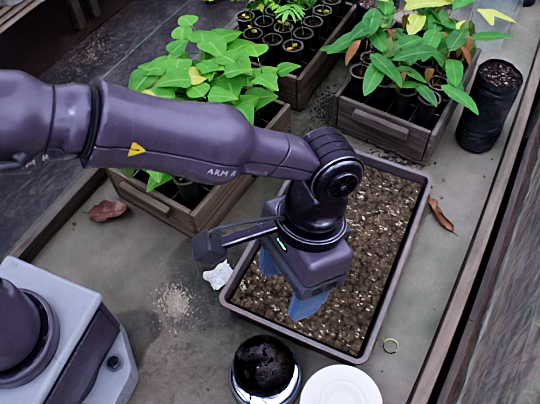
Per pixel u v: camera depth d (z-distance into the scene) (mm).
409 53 841
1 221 1878
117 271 863
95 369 687
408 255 869
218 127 330
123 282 851
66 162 2046
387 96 938
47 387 574
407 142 953
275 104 966
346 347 724
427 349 765
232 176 358
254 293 779
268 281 791
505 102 873
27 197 1944
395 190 890
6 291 547
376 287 780
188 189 803
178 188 814
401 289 830
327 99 1096
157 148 316
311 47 1070
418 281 839
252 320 771
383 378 742
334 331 739
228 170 350
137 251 887
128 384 710
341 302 767
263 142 363
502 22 1264
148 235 905
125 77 2350
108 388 693
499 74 875
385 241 829
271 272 564
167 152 321
